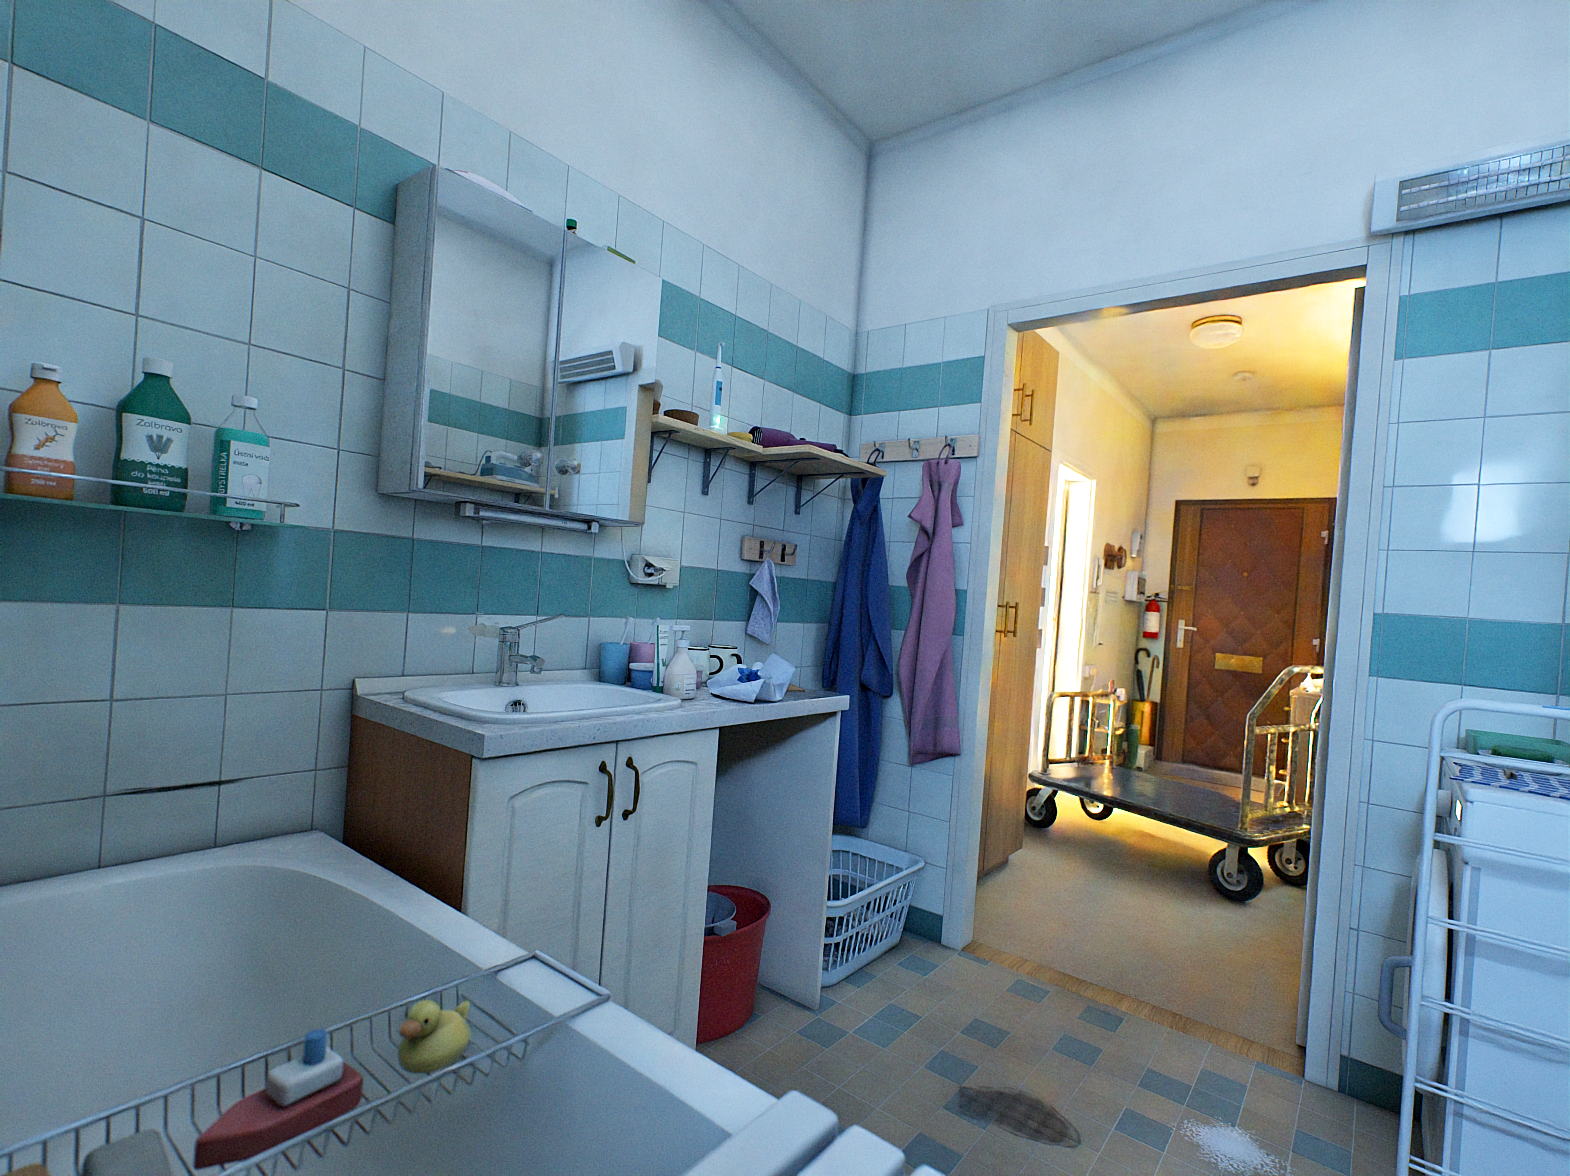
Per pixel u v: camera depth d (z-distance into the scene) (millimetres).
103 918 1151
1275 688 2974
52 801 1163
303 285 1380
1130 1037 2006
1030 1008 2113
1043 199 2370
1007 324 2424
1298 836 3114
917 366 2613
